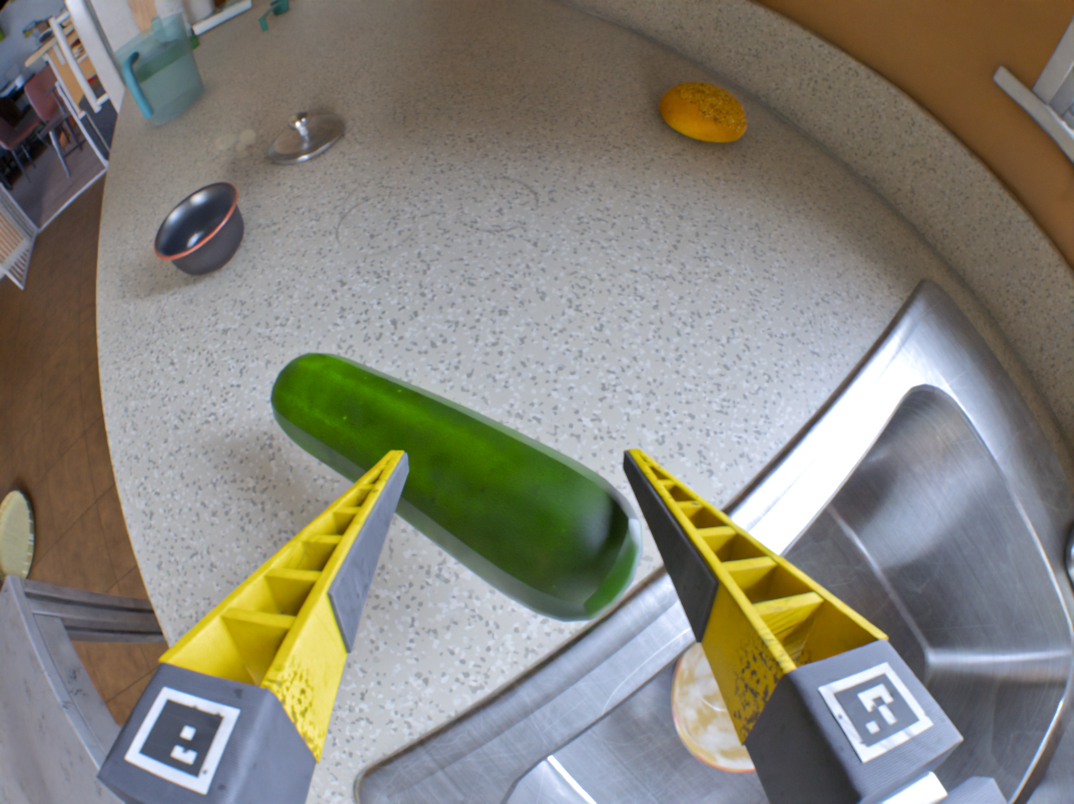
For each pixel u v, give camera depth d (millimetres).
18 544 889
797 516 202
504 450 130
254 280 248
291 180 287
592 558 109
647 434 218
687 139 318
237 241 245
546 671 171
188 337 231
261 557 185
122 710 761
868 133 287
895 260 284
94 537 968
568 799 266
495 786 150
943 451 257
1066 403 220
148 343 228
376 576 187
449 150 298
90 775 129
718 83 370
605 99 336
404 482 125
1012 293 240
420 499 130
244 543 187
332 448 144
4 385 1146
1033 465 216
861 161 312
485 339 235
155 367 222
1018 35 114
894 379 236
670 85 357
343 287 246
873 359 239
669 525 94
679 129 311
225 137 319
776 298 256
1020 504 204
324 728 55
